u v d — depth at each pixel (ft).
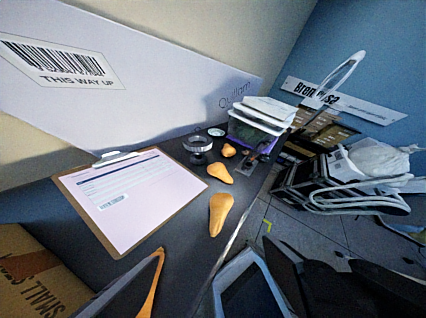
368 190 1.913
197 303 0.526
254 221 3.075
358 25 2.420
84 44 0.575
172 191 0.885
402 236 4.168
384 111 3.134
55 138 0.883
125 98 0.859
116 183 0.817
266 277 1.989
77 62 0.595
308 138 3.896
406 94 2.783
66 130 0.737
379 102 3.107
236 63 1.857
